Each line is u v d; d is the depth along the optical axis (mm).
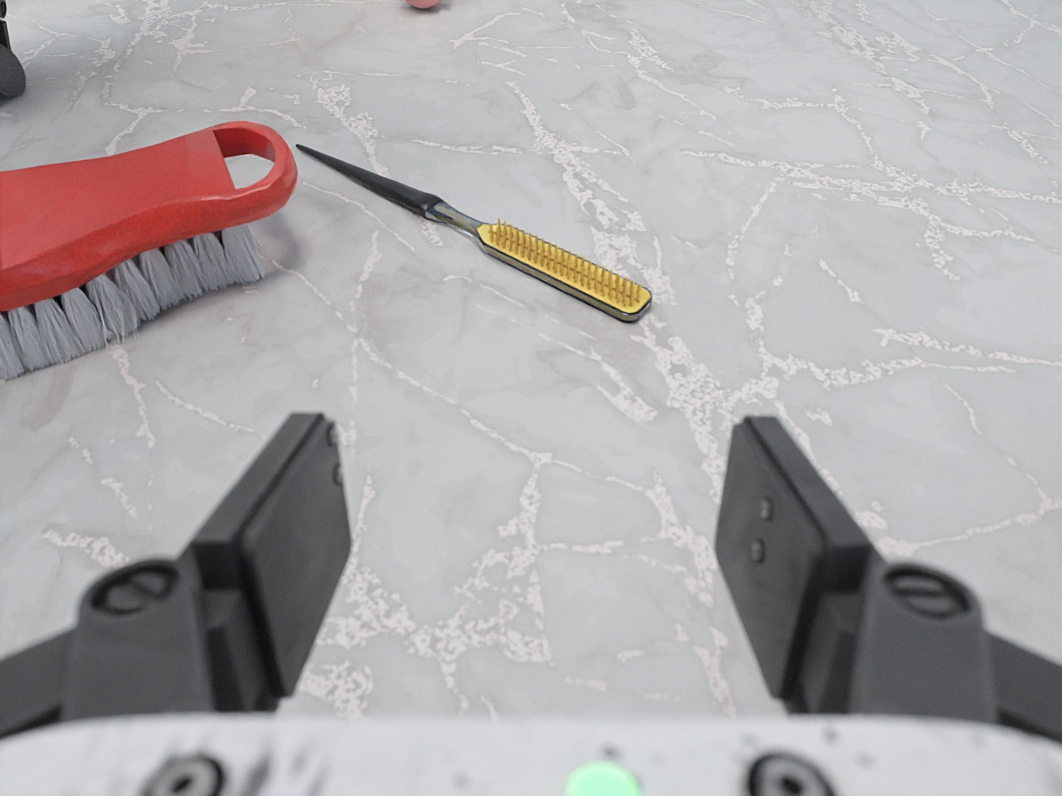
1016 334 295
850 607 81
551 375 280
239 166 381
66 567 226
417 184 368
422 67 457
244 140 323
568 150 389
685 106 422
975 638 69
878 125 409
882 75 451
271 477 92
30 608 216
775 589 94
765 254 330
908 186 367
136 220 273
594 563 227
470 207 354
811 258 328
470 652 208
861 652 68
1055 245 335
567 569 225
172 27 505
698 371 281
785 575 90
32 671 70
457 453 255
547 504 241
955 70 457
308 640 101
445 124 409
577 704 198
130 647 66
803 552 84
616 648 209
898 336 294
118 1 541
